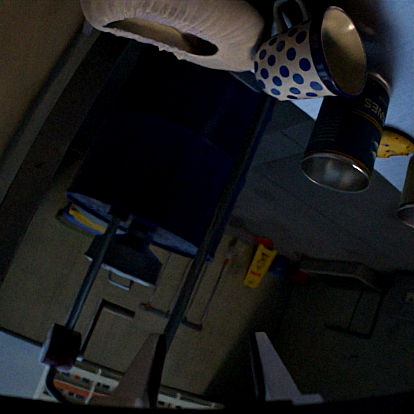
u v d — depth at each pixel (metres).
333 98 0.385
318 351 5.050
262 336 0.128
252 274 5.436
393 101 0.403
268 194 3.455
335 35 0.338
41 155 0.526
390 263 3.921
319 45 0.285
